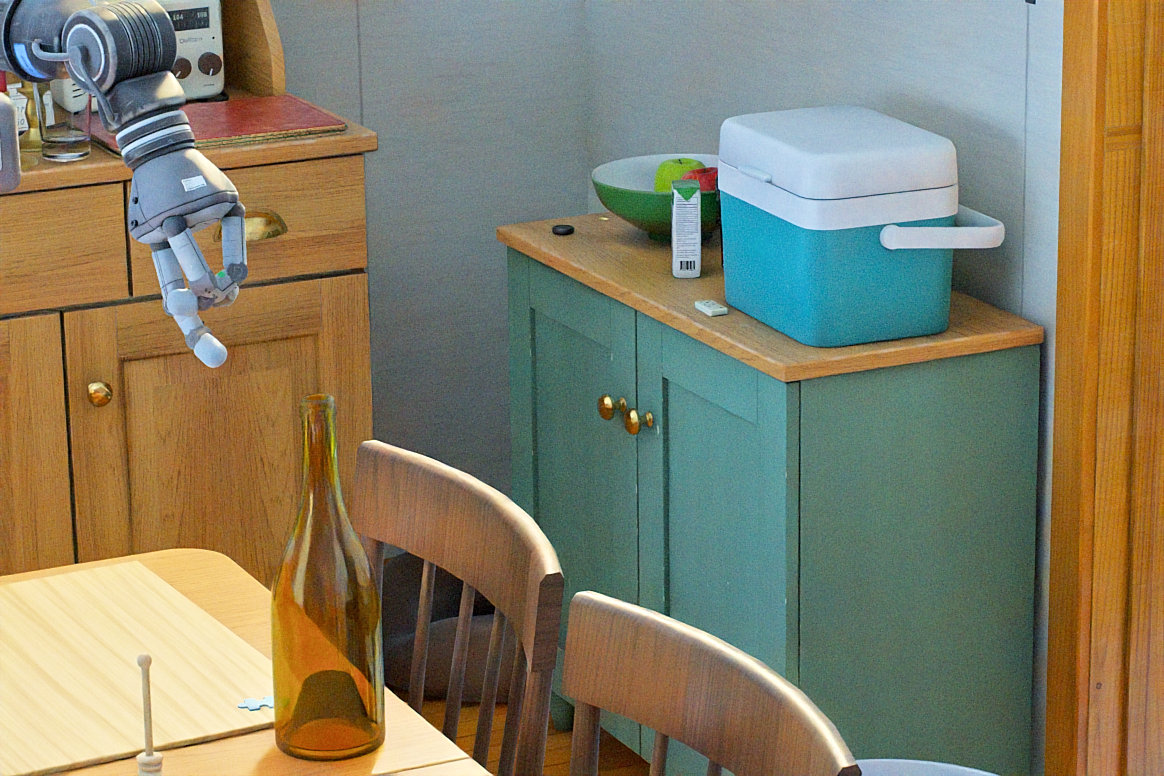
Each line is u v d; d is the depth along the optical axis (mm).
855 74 4446
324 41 4983
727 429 4124
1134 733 4167
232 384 4553
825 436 3996
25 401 4430
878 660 4108
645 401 4302
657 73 4965
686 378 4189
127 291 4454
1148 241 3993
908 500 4070
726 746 2567
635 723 4460
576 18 5152
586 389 4477
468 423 5243
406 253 5125
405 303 5145
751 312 4136
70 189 4385
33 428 4444
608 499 4461
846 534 4043
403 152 5082
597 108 5163
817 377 3961
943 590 4125
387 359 5155
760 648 4106
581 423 4506
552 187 5205
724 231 4173
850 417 4004
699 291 4266
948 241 4002
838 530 4036
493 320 5217
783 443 3982
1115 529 4091
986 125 4174
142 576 3148
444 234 5145
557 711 4788
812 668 4069
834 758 2373
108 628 3015
